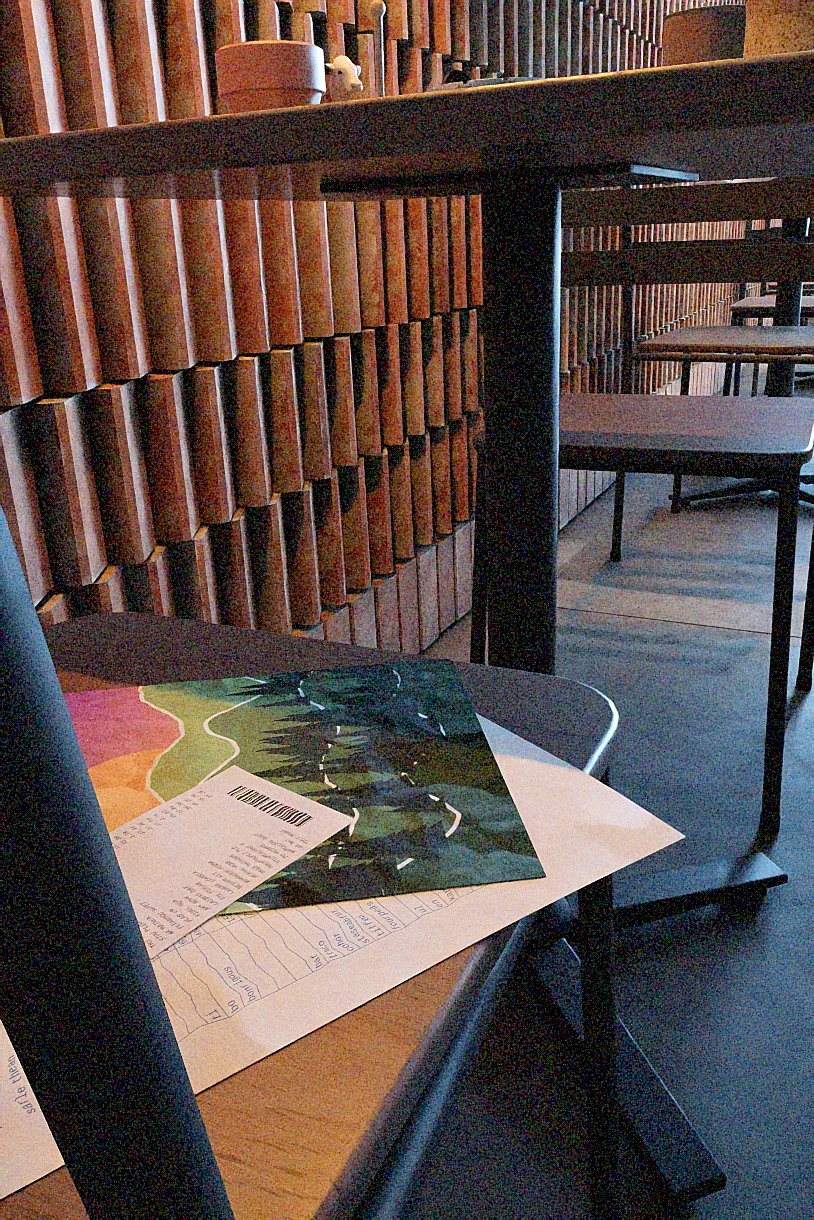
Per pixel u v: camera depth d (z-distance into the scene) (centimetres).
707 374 385.4
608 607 187.6
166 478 104.4
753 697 149.9
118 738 49.2
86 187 61.9
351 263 131.8
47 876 11.3
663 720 144.2
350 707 51.2
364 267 138.6
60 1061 12.5
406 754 46.4
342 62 83.2
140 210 98.6
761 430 114.0
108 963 12.3
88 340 92.4
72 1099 12.8
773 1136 78.2
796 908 103.9
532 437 78.1
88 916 11.9
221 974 33.1
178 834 40.8
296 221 124.4
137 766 46.3
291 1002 31.7
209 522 113.4
